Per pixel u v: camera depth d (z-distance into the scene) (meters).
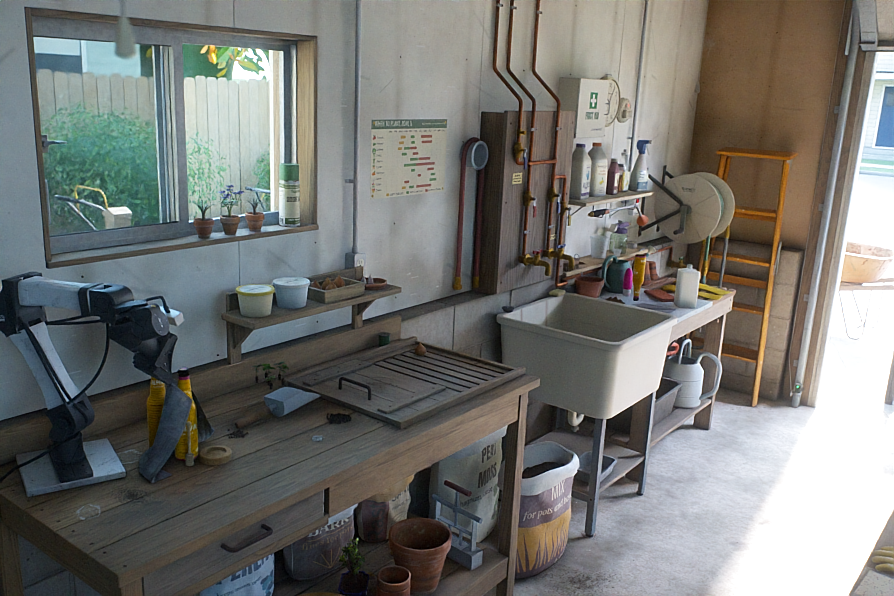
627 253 4.441
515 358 3.453
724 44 4.951
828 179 4.611
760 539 3.454
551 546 3.124
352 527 2.705
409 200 3.111
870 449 4.405
